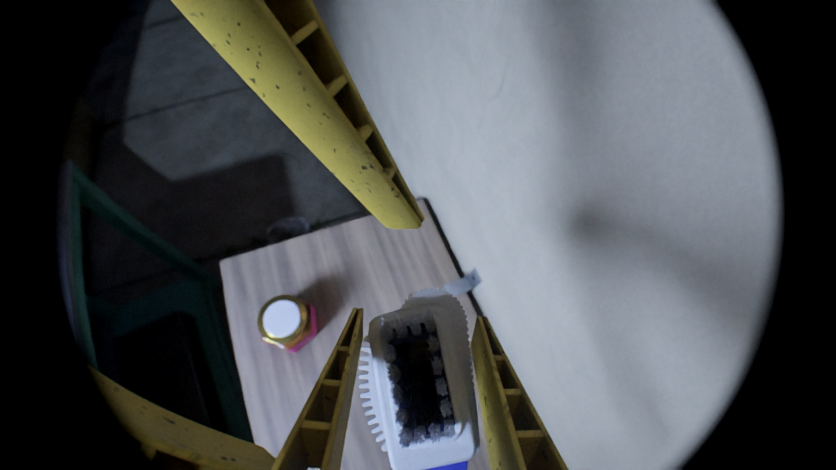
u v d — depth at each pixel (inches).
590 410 10.39
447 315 4.83
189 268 37.43
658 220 6.37
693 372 6.23
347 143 3.25
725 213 4.98
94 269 44.07
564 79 7.67
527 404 3.37
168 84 64.24
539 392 13.75
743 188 4.55
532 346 13.25
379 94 24.46
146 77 64.81
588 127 7.45
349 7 25.30
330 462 2.62
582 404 10.78
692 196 5.52
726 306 5.27
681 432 6.70
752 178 4.36
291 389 14.33
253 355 14.81
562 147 8.48
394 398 4.07
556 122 8.40
